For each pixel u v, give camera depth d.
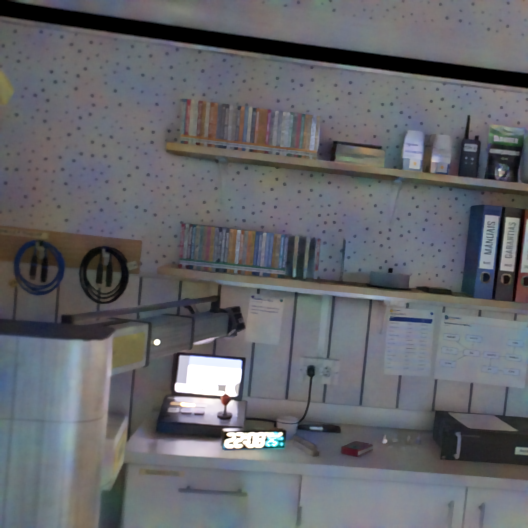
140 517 2.315
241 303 2.798
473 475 2.390
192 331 2.191
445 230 2.848
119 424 1.682
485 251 2.658
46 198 2.706
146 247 2.752
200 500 2.328
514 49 2.808
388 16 2.762
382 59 2.741
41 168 2.696
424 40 2.774
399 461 2.454
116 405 2.787
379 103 2.785
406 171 2.593
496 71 2.782
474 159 2.691
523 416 2.936
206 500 2.329
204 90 2.724
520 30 2.811
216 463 2.307
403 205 2.825
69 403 1.376
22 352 1.355
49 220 2.713
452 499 2.402
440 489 2.396
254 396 2.831
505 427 2.624
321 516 2.367
